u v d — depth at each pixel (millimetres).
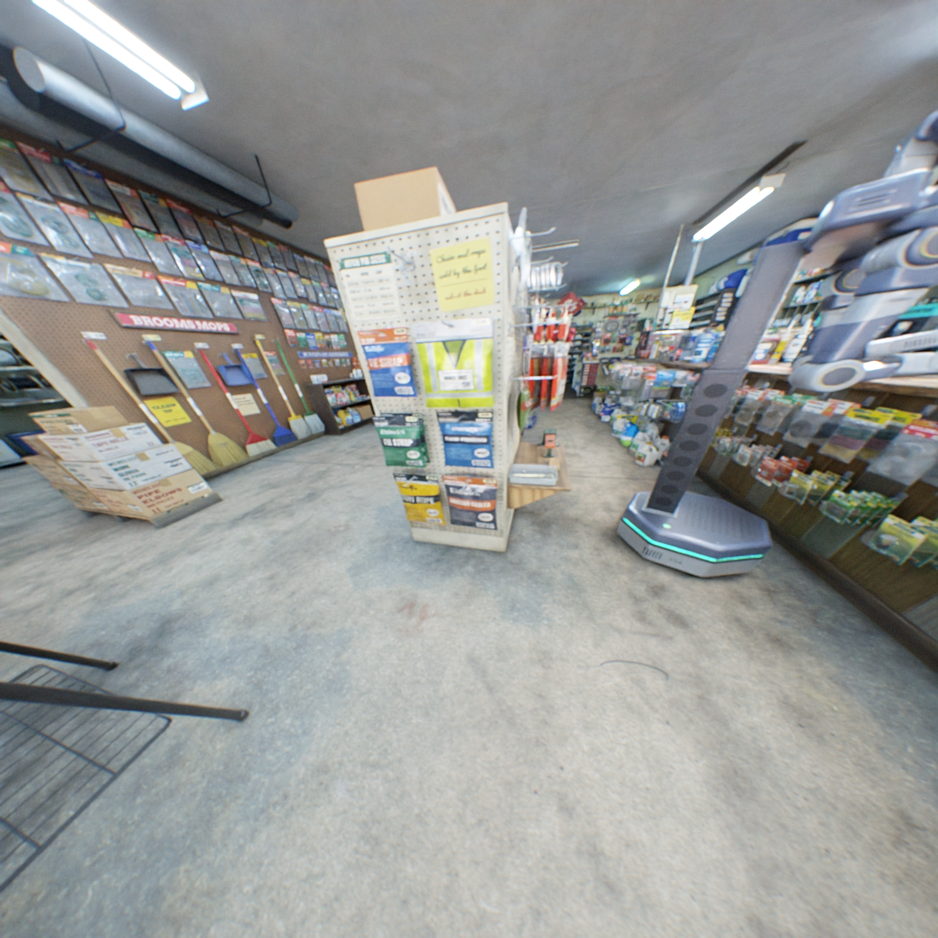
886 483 927
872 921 452
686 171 2255
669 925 459
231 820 595
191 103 1252
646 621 969
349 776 648
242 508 1946
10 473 3043
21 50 1050
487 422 908
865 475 988
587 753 661
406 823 577
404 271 706
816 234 581
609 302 6969
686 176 2323
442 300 768
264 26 1132
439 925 471
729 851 522
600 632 941
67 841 580
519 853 534
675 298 3730
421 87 1425
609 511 1638
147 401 2102
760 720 699
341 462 2745
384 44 1223
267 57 1245
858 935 443
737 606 1003
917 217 491
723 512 1219
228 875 530
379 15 1119
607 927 461
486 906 485
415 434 937
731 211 2634
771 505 1368
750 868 504
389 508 1824
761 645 871
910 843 519
